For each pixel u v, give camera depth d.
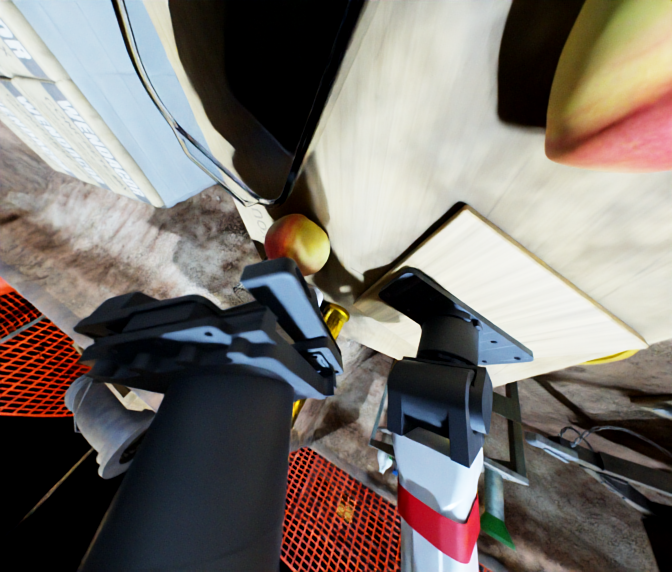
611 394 1.203
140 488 0.051
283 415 0.077
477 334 0.210
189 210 1.484
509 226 0.154
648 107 0.059
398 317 0.297
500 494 0.731
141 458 0.057
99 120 0.637
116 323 0.070
